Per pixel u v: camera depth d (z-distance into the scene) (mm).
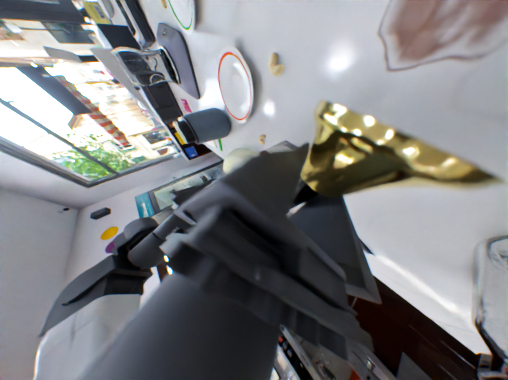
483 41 64
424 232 135
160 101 518
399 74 89
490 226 98
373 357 758
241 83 201
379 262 210
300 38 118
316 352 916
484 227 101
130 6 300
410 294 201
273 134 221
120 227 2001
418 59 80
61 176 1880
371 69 97
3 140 1573
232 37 170
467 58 69
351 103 118
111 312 141
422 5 70
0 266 1211
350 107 120
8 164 1509
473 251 114
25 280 1281
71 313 135
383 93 100
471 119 79
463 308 151
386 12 79
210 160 3307
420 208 125
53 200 1980
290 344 847
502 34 61
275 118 197
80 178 2186
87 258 1689
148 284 1467
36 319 1187
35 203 1792
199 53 244
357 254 56
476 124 79
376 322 872
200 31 208
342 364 877
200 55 245
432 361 755
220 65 202
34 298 1255
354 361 771
